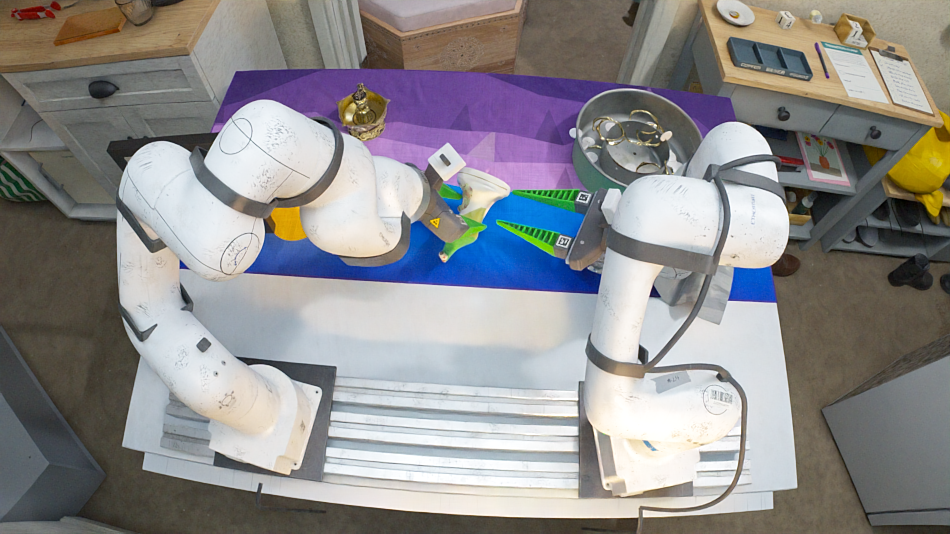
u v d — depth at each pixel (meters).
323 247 0.537
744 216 0.459
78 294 1.682
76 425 1.474
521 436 0.781
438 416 0.823
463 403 0.793
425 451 0.798
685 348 0.883
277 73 1.135
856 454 1.430
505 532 1.423
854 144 1.649
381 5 1.742
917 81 1.194
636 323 0.491
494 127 1.075
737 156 0.491
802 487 1.476
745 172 0.475
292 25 1.467
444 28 1.793
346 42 1.589
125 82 1.091
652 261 0.470
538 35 2.299
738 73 1.136
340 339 0.872
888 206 1.626
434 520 1.432
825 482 1.480
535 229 0.800
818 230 1.729
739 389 0.529
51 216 1.826
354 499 0.764
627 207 0.481
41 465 1.146
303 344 0.866
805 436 1.550
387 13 1.745
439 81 1.128
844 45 1.233
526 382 0.851
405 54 1.839
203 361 0.518
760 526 1.426
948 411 1.057
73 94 1.113
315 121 0.516
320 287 0.911
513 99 1.111
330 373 0.800
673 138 1.065
